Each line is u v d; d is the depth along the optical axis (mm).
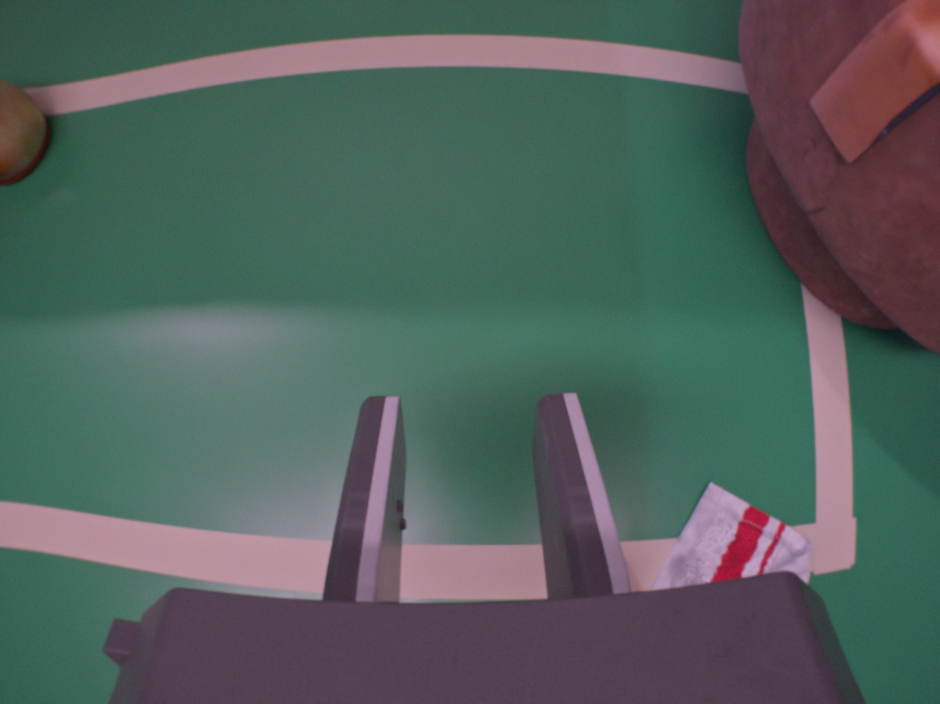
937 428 313
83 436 309
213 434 311
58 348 319
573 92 352
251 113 349
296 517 303
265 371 317
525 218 335
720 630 65
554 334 322
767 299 327
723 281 329
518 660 64
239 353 319
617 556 89
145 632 69
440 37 360
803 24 169
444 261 329
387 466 108
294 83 353
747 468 309
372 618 68
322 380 317
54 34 369
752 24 212
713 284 329
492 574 299
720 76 358
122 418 311
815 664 59
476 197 337
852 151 169
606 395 316
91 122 351
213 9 370
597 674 62
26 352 318
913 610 291
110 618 288
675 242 333
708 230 335
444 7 366
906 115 139
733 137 348
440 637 66
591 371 319
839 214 201
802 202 225
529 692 60
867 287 215
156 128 348
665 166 342
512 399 316
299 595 295
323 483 307
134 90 355
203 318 323
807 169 207
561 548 97
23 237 334
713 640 64
